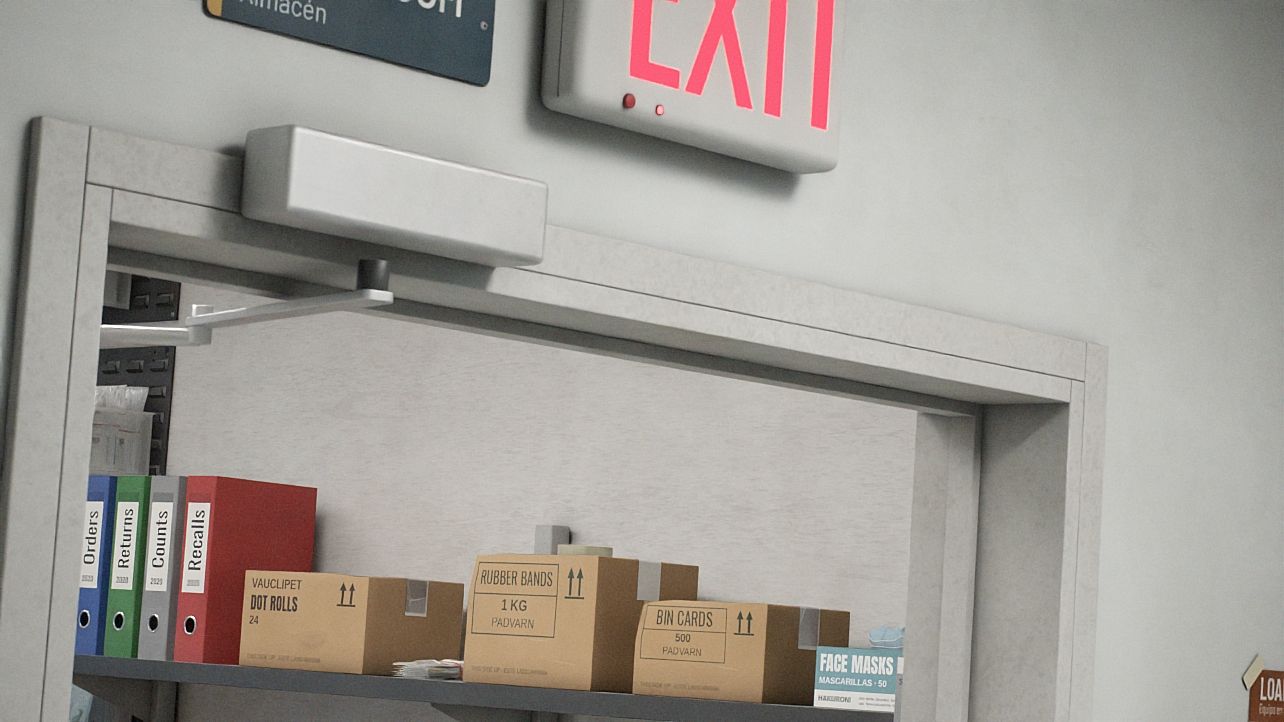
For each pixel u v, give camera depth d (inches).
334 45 77.98
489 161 82.29
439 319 85.21
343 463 201.63
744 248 90.20
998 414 104.08
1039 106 101.93
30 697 69.90
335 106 78.14
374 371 200.56
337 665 183.08
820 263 92.88
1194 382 108.74
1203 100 109.75
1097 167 104.45
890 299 94.77
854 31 94.48
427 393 196.56
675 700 161.66
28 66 70.93
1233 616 110.29
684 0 85.79
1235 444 110.72
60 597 70.62
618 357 91.91
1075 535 101.98
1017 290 100.66
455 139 81.35
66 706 70.66
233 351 211.51
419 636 185.38
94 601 201.14
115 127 72.80
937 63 97.68
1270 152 113.20
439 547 193.90
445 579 193.13
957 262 98.18
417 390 197.29
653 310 86.40
